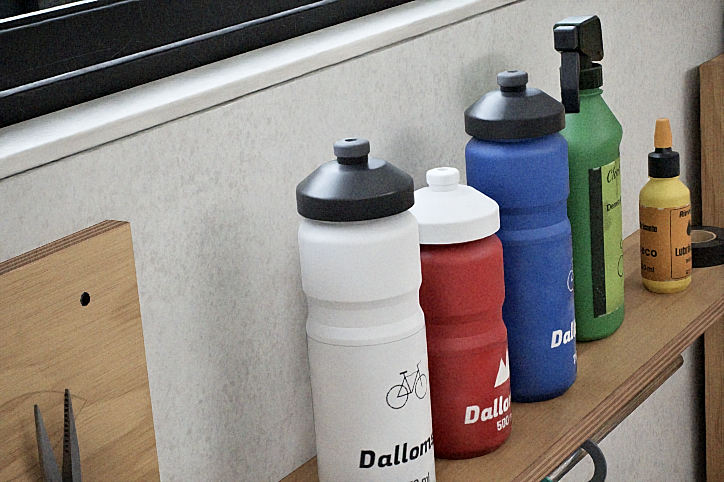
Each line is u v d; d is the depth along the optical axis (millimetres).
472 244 1072
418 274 993
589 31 1259
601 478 1331
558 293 1176
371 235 964
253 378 1065
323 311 986
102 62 1013
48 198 883
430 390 1093
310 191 971
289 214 1085
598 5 1492
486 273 1075
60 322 873
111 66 1015
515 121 1135
